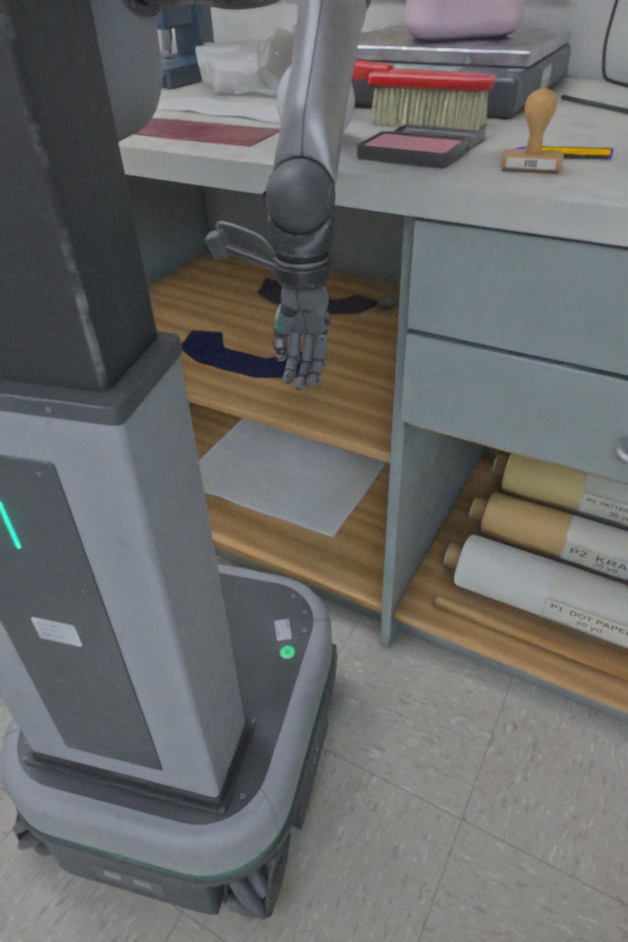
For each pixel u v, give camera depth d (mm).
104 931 927
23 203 378
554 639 1155
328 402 1104
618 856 980
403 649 1267
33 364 453
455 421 864
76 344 433
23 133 352
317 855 992
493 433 846
